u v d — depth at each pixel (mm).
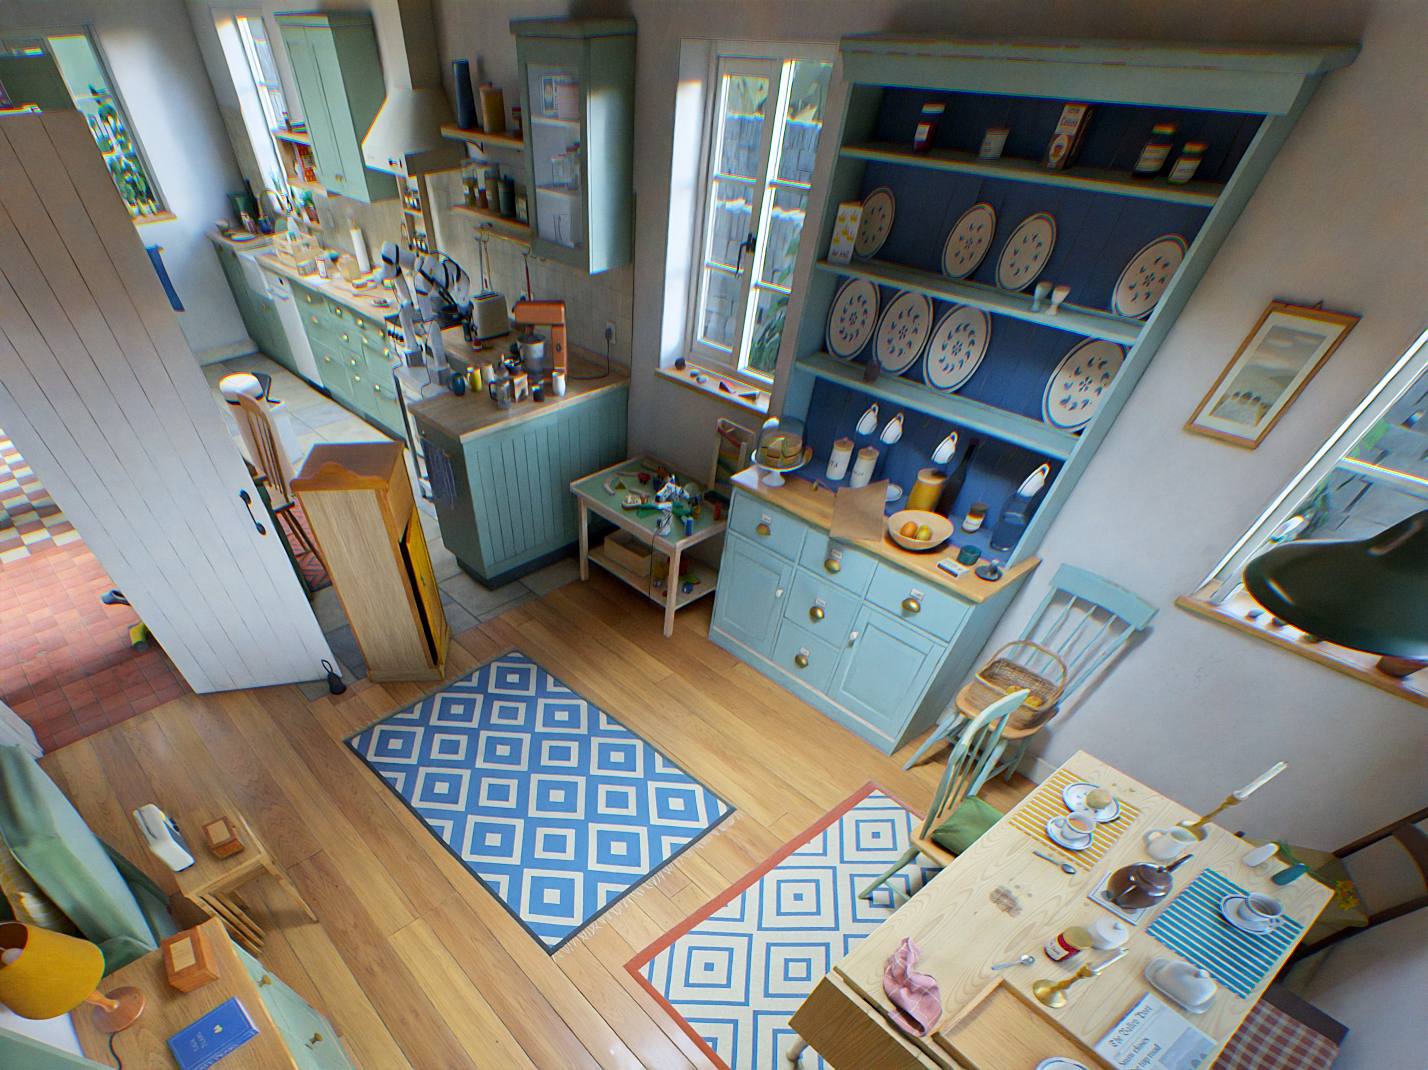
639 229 3039
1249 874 1765
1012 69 1710
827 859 2770
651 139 2762
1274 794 2312
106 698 3521
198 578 2967
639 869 2765
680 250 3026
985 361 2265
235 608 3120
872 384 2465
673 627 3768
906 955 1606
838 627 2933
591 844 2849
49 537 4567
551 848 2841
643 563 3693
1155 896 1611
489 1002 2433
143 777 3164
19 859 1635
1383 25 1394
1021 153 1918
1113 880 1680
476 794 3038
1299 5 1456
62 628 3913
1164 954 1633
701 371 3352
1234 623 2122
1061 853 1818
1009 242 2033
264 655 3368
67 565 4336
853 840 2826
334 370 5434
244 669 3421
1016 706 2019
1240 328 1781
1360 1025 1842
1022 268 2040
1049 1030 1517
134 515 2697
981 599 2344
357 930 2629
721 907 2644
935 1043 1514
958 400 2350
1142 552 2224
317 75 3830
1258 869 1774
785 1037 2320
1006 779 3003
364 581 3015
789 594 3053
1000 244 2065
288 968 2536
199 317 6257
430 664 3445
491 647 3700
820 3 2093
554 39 2576
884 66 1908
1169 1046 1489
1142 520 2176
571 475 3773
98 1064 1116
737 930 2579
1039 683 2560
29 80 4343
